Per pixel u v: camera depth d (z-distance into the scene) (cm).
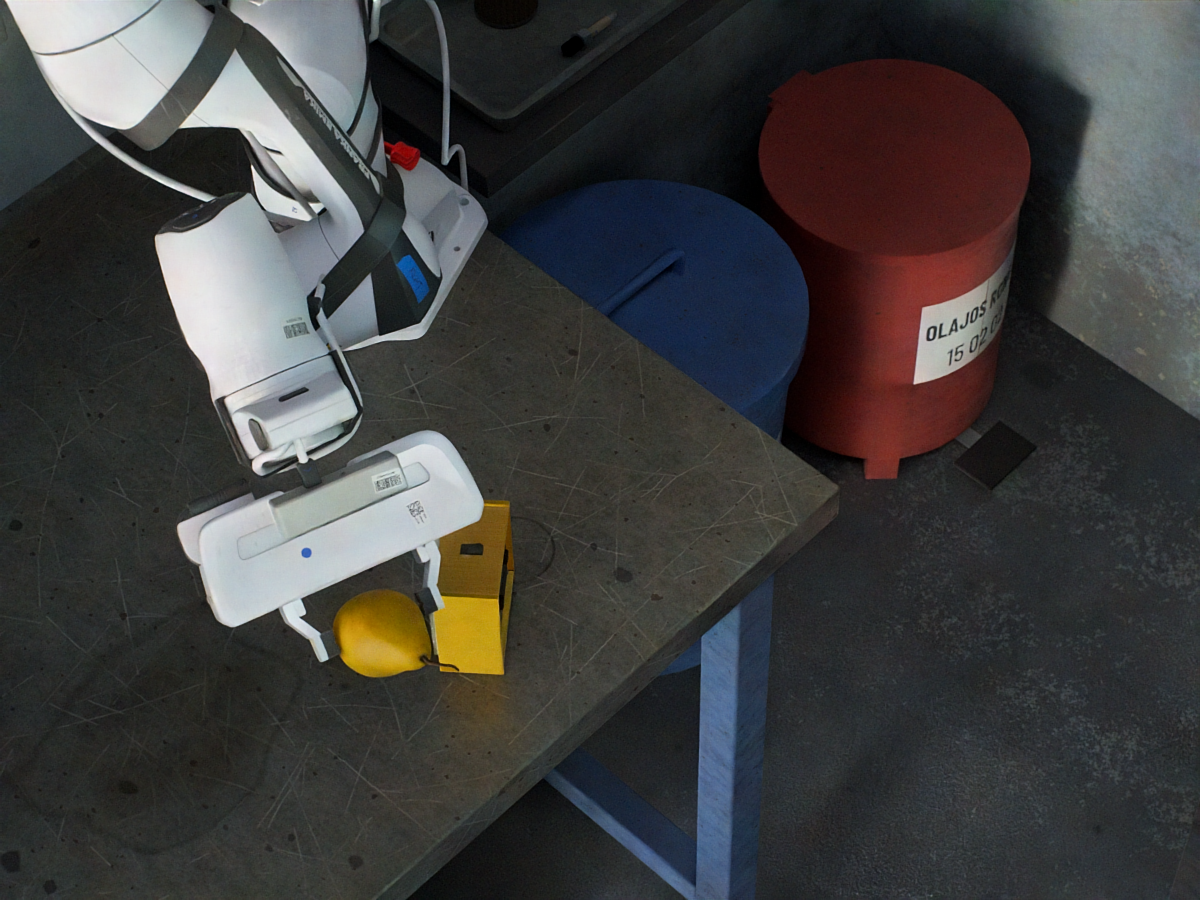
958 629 325.9
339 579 190.6
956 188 311.3
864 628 326.2
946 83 321.3
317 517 184.6
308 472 184.8
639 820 288.2
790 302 290.9
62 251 244.5
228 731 214.0
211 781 211.3
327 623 219.9
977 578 330.2
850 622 326.8
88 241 245.2
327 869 206.5
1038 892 304.5
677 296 291.7
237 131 253.0
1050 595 328.5
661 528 224.9
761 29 321.8
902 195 310.8
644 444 230.2
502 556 211.0
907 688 321.0
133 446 231.1
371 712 214.8
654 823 288.0
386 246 194.5
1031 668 322.3
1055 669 322.2
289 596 189.5
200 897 205.2
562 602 220.7
